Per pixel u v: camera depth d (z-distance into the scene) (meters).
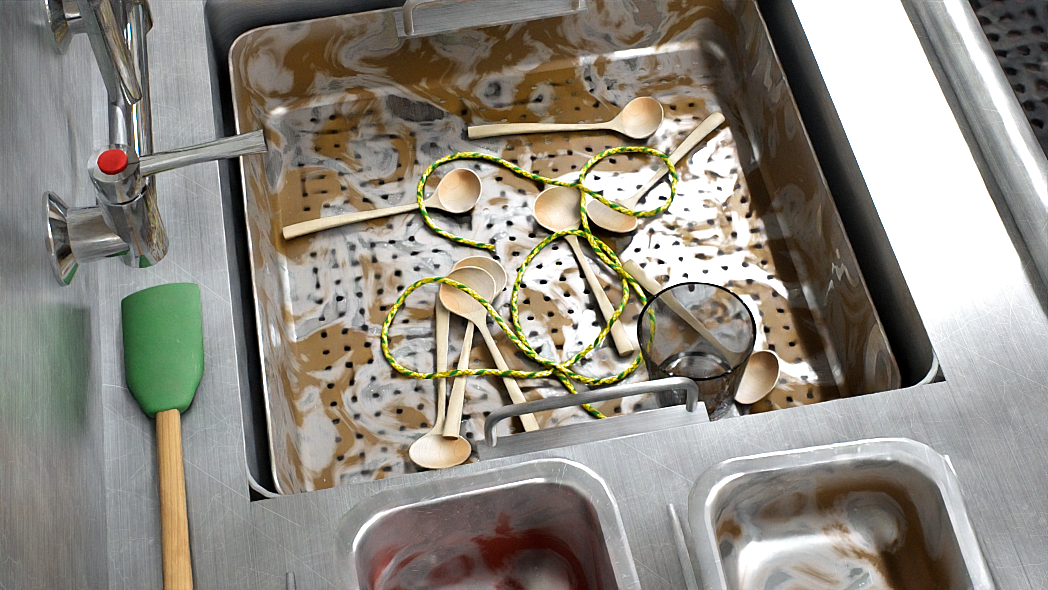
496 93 1.418
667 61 1.415
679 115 1.378
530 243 1.300
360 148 1.364
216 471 1.039
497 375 1.208
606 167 1.345
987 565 0.913
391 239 1.310
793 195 1.287
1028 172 1.130
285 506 1.022
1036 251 1.107
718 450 1.039
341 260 1.294
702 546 0.923
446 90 1.401
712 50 1.420
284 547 1.005
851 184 1.203
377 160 1.356
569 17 1.384
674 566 0.991
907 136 1.192
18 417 0.832
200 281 1.129
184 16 1.285
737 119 1.373
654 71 1.409
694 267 1.282
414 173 1.347
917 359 1.118
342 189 1.358
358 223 1.316
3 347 0.825
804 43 1.265
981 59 1.194
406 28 1.325
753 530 0.990
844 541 0.992
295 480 1.145
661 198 1.344
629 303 1.263
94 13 0.982
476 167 1.368
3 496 0.776
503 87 1.402
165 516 1.008
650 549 0.998
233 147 0.958
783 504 0.978
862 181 1.175
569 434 1.102
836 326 1.222
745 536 0.990
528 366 1.230
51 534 0.863
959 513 0.932
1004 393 1.059
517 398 1.199
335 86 1.391
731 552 0.985
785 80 1.287
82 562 0.929
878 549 0.989
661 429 1.102
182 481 1.024
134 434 1.057
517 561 0.971
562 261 1.288
